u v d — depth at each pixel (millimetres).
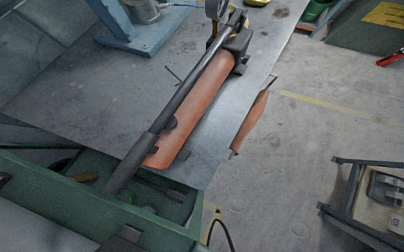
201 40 475
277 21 493
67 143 671
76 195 339
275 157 1170
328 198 1070
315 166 1142
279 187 1101
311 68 1424
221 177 1133
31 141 534
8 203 292
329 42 1481
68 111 407
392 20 1144
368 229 741
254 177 1127
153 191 645
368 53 1458
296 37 1550
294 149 1186
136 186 653
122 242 287
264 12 508
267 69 434
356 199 898
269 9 512
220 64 325
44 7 392
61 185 347
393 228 813
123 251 269
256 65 440
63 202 335
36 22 393
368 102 1298
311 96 1330
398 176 899
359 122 1243
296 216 1040
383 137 1199
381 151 1165
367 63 1426
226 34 283
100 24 509
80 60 462
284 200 1073
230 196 1090
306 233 1006
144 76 437
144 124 390
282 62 1454
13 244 232
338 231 1006
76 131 388
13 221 259
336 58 1453
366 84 1355
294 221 1030
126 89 425
